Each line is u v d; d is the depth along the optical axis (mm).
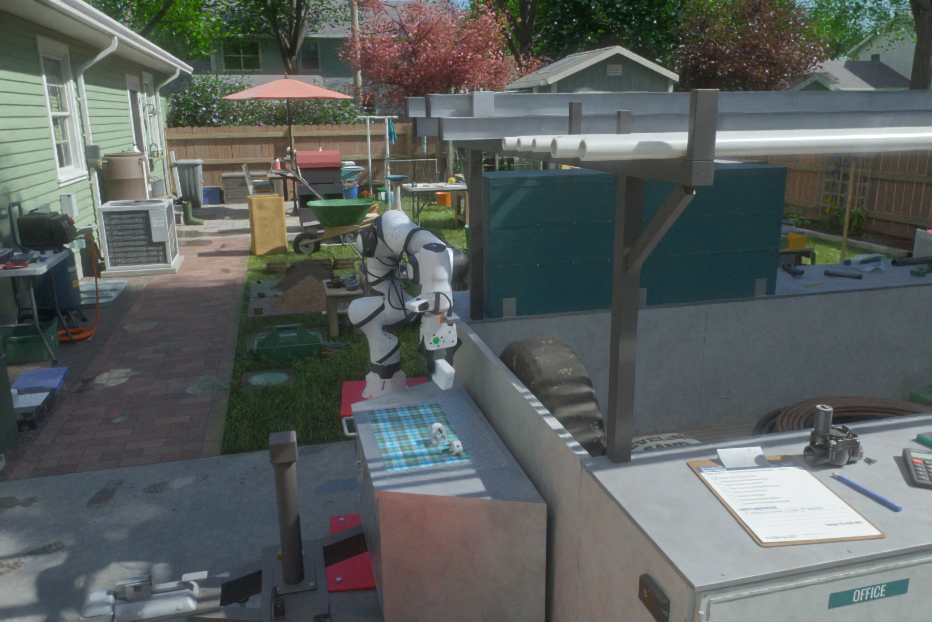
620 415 1518
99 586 2749
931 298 3100
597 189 2624
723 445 1619
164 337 5842
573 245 2654
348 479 3526
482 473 1841
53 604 2651
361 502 2298
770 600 1194
